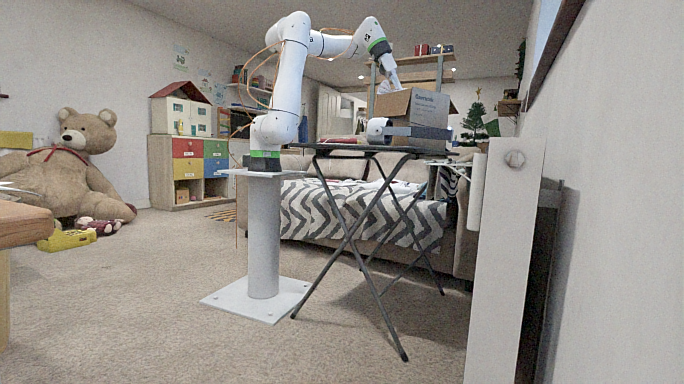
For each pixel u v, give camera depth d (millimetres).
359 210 1855
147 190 3273
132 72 3026
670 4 213
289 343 1095
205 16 3187
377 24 1419
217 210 3306
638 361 201
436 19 2999
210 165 3405
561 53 681
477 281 454
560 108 612
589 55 426
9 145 2262
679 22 199
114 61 2880
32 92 2407
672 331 169
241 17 3169
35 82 2416
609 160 298
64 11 2527
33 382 865
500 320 444
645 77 240
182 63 3472
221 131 3911
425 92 1166
